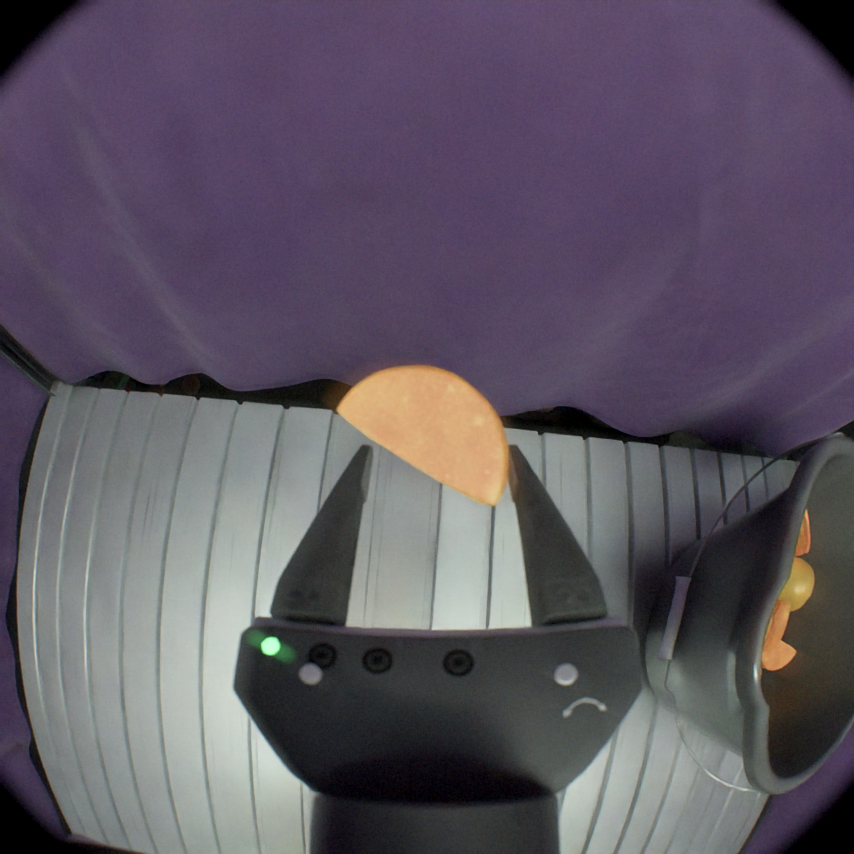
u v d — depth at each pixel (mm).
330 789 67
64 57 57
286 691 87
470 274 243
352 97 148
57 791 175
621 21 77
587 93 117
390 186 201
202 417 424
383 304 304
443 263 244
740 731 170
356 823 51
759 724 138
